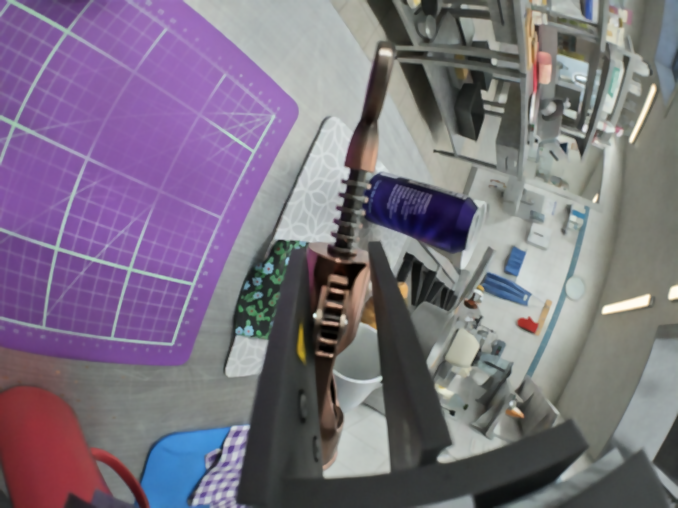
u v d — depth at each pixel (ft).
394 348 0.189
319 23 0.621
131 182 0.440
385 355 0.244
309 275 0.346
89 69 0.290
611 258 9.218
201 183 0.562
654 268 4.904
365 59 0.809
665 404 1.920
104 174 0.392
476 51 4.176
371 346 1.180
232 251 0.705
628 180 8.603
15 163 0.242
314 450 0.219
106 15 0.260
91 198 0.385
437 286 2.610
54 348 0.371
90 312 0.434
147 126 0.424
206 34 0.425
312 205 0.865
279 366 0.169
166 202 0.513
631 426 2.212
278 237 0.802
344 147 0.881
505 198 11.228
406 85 6.430
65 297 0.383
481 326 11.670
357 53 0.772
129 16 0.295
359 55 0.782
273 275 0.795
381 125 1.008
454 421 4.745
